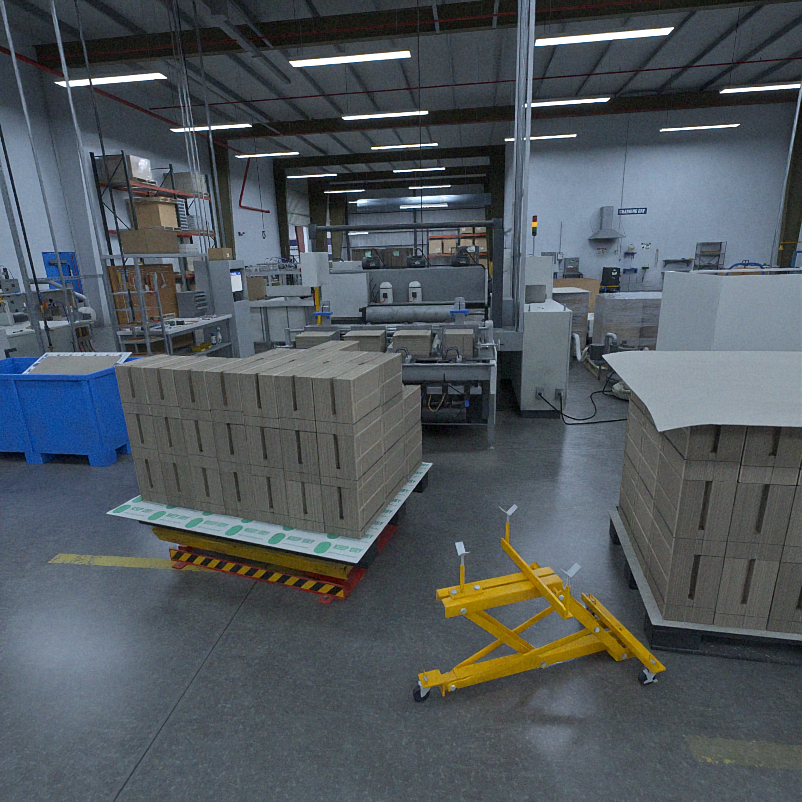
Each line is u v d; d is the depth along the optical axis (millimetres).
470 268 5945
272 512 2668
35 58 12805
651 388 2163
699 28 13500
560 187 20170
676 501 2127
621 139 19412
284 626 2515
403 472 3057
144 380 2729
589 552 3041
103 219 15048
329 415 2372
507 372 6838
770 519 2034
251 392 2495
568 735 1903
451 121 19815
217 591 2798
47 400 4463
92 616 2633
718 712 1975
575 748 1852
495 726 1949
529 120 4655
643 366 2517
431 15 11467
